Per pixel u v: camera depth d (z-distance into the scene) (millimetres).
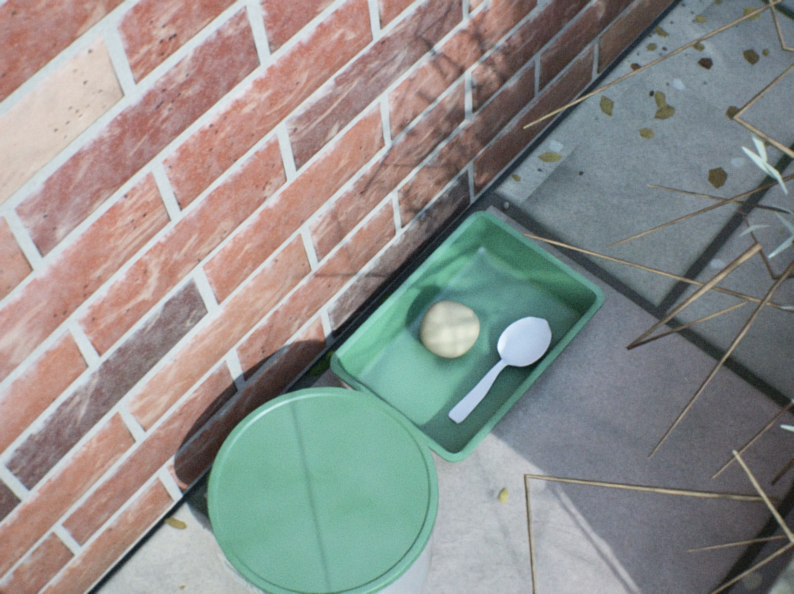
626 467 1230
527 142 1405
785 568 864
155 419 1097
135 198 884
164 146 876
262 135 968
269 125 967
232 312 1096
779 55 1476
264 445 1098
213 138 918
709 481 1216
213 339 1097
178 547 1213
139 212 898
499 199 1398
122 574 1202
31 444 956
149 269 951
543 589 1173
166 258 961
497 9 1155
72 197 826
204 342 1087
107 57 770
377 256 1275
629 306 1319
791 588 855
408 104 1127
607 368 1285
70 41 732
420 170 1234
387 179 1185
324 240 1155
